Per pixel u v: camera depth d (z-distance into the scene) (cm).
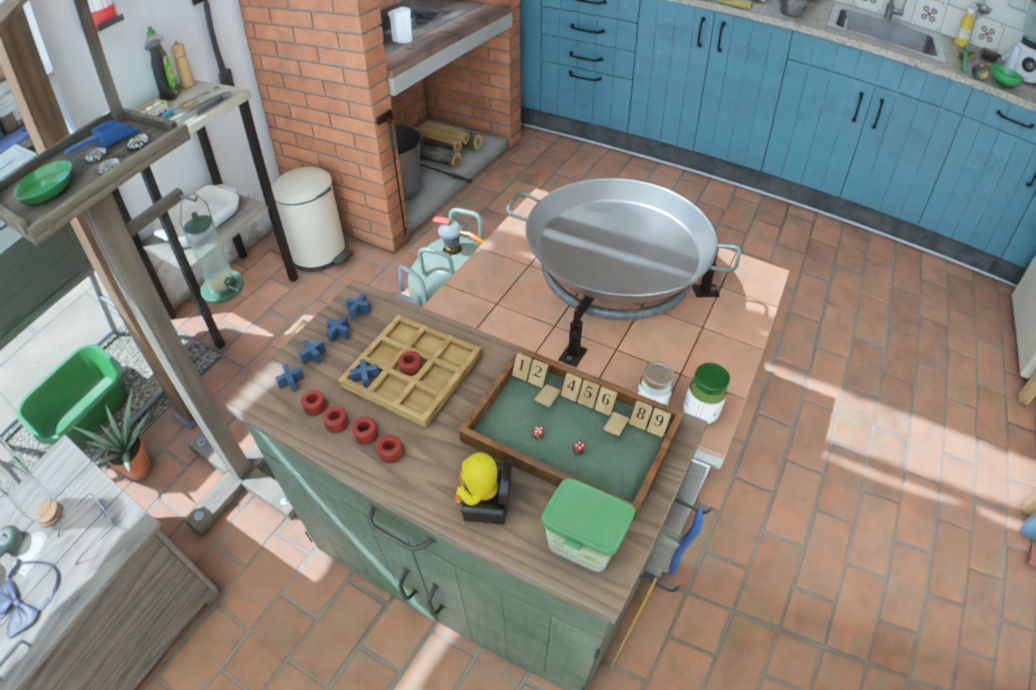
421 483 102.8
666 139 299.1
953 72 204.2
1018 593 149.3
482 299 149.6
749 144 278.1
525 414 111.9
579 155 320.3
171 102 191.3
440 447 108.0
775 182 290.1
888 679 137.6
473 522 97.8
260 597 158.5
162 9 184.2
